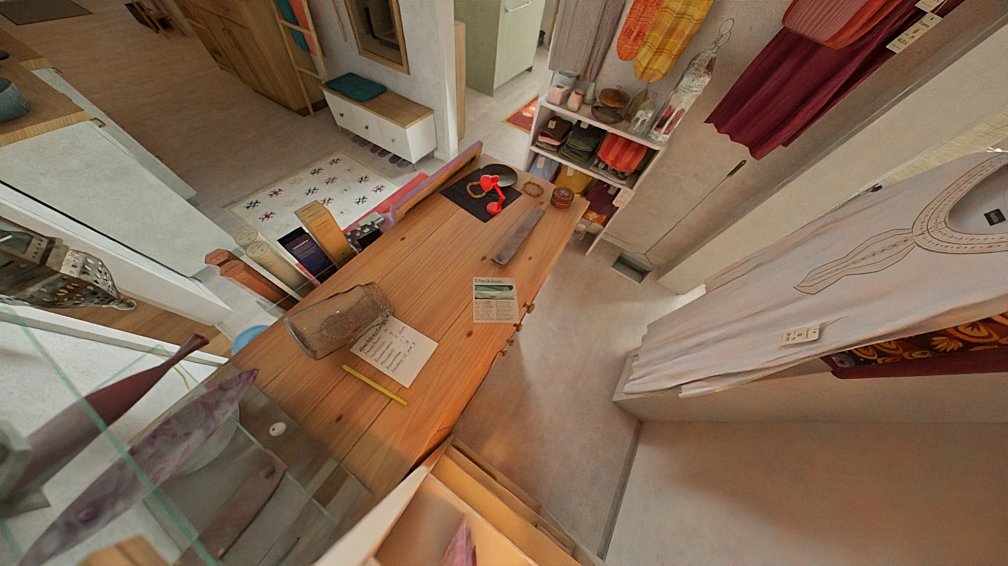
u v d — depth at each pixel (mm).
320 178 2249
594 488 1268
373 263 566
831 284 588
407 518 363
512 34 2926
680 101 1093
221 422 281
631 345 1670
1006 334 388
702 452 1004
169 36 3448
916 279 454
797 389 683
